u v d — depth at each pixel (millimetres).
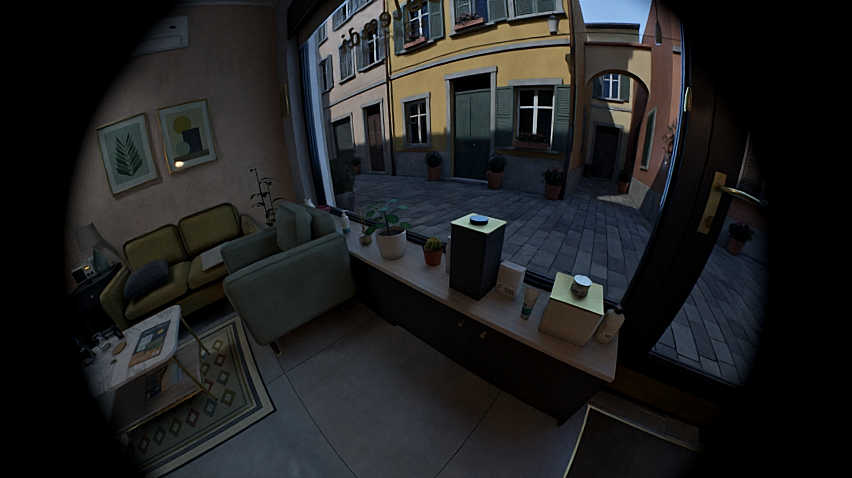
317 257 1089
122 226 975
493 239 740
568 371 593
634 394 669
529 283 913
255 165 1830
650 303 564
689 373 462
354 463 638
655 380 583
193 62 971
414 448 702
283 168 2065
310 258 1059
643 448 475
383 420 815
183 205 1402
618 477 422
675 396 510
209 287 1261
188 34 788
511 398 866
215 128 1399
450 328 945
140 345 556
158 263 1031
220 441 597
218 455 540
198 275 1177
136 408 470
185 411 664
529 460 601
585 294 575
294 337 1244
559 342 619
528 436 692
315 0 873
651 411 600
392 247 1110
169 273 1157
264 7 1122
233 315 1392
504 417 788
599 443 575
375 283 1270
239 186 1777
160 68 776
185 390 662
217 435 617
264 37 1306
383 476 598
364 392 940
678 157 367
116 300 723
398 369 1061
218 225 1532
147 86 764
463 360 975
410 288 1035
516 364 749
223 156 1557
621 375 707
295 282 1031
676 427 476
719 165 274
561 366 608
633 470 418
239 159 1686
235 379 914
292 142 1838
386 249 1119
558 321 606
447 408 858
